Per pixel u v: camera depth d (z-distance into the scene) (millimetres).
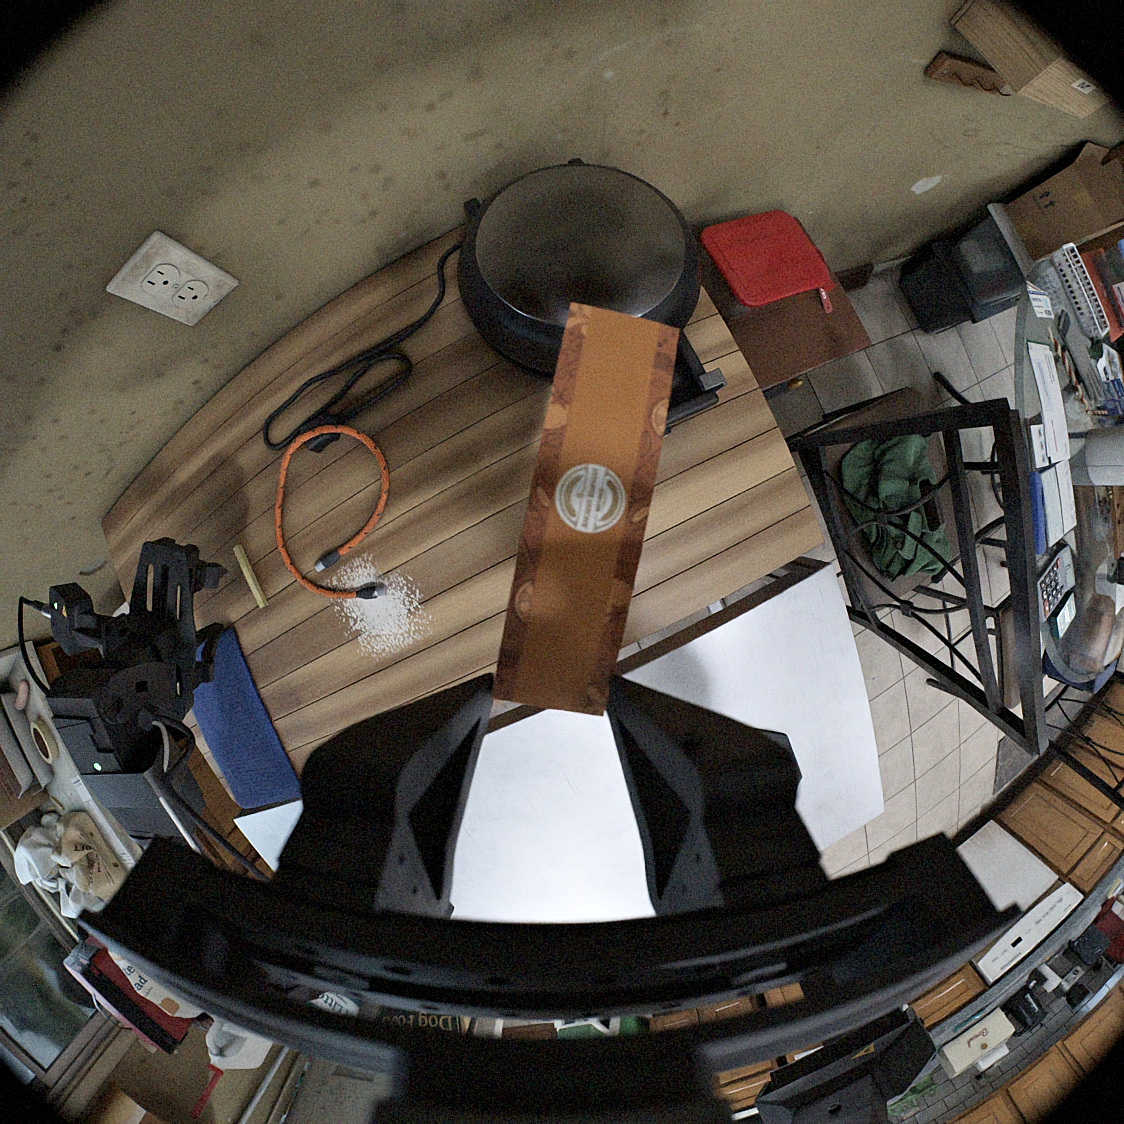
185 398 378
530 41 166
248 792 473
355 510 423
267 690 459
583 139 302
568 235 271
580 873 554
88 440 300
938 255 826
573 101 244
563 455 126
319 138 188
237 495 426
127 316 219
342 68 137
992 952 733
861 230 714
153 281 206
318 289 363
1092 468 461
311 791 63
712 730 82
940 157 371
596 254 273
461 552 425
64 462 291
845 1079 79
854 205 572
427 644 441
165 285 219
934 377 1149
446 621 436
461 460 413
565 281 278
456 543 424
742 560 416
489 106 225
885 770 1384
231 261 253
